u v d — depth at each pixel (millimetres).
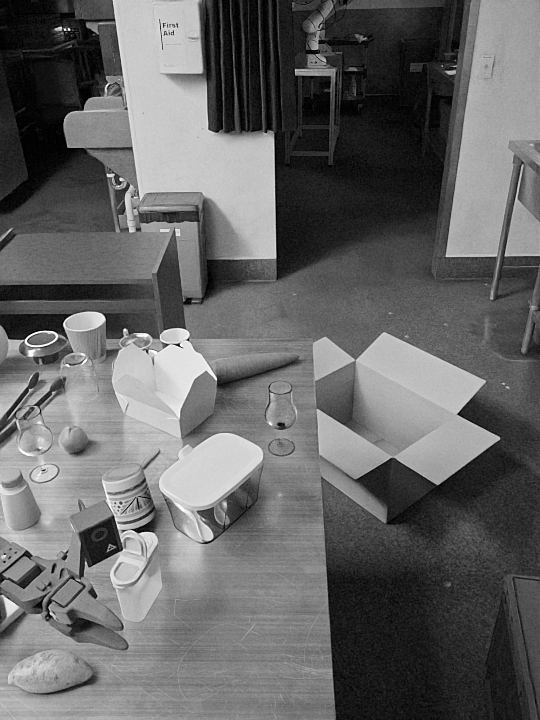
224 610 1019
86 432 1410
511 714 1503
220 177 3718
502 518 2315
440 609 2001
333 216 5031
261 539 1140
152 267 2048
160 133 3595
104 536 774
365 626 1955
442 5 7936
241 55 3325
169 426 1380
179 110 3528
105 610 687
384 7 7960
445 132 5985
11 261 2111
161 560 1106
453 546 2210
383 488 2234
